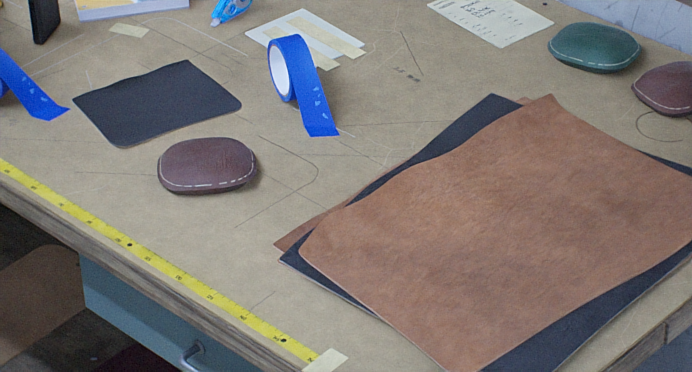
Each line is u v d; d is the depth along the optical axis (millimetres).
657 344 1759
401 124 2065
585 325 1736
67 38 2244
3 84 2076
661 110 2059
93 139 2043
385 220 1885
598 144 2007
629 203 1908
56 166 1996
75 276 2828
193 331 1886
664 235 1858
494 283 1790
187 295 1794
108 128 2058
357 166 1991
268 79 2154
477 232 1865
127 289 1950
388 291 1781
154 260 1844
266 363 1733
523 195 1922
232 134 2050
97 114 2084
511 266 1814
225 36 2245
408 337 1719
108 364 2645
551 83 2140
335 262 1823
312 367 1697
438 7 2303
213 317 1770
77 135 2051
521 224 1876
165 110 2090
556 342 1714
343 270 1811
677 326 1774
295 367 1704
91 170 1989
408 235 1861
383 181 1952
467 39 2234
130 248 1863
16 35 2251
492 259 1825
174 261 1843
